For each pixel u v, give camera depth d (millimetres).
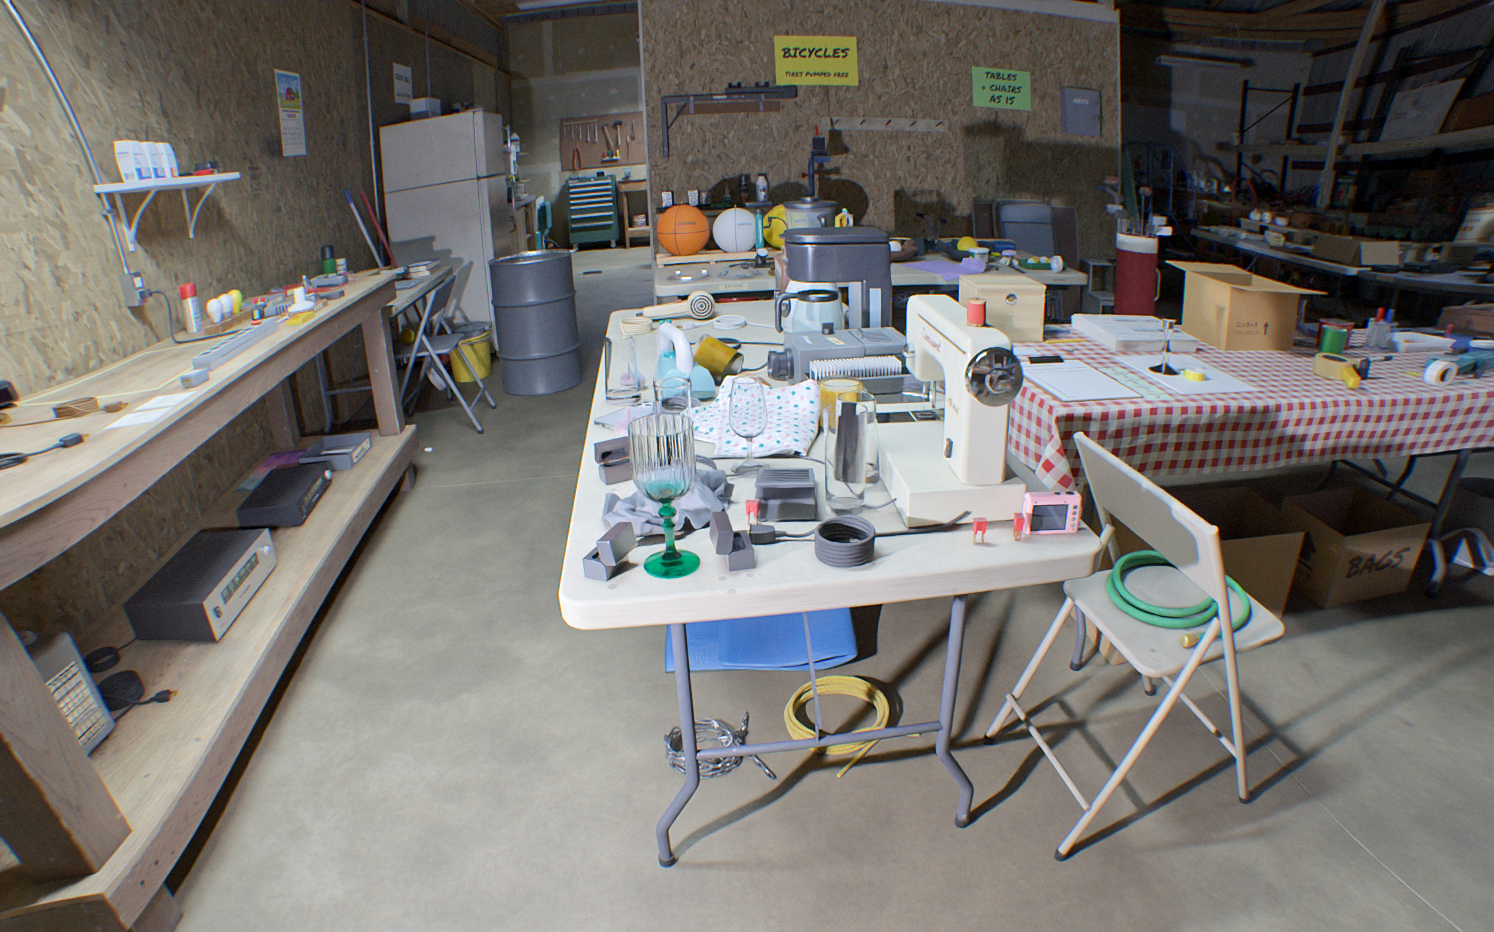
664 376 1708
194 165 2463
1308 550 2152
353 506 2525
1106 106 5211
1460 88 8329
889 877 1439
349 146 4079
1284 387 1765
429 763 1767
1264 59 10065
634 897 1421
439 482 3327
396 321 5087
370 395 4548
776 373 1723
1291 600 2164
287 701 1958
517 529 2894
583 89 9624
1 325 1665
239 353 1877
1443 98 7585
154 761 1364
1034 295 2077
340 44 3793
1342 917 1203
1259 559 1986
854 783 1693
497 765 1771
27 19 1846
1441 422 1734
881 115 5153
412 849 1511
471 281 4992
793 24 4841
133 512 2114
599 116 9778
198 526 2426
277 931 1278
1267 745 1617
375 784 1689
